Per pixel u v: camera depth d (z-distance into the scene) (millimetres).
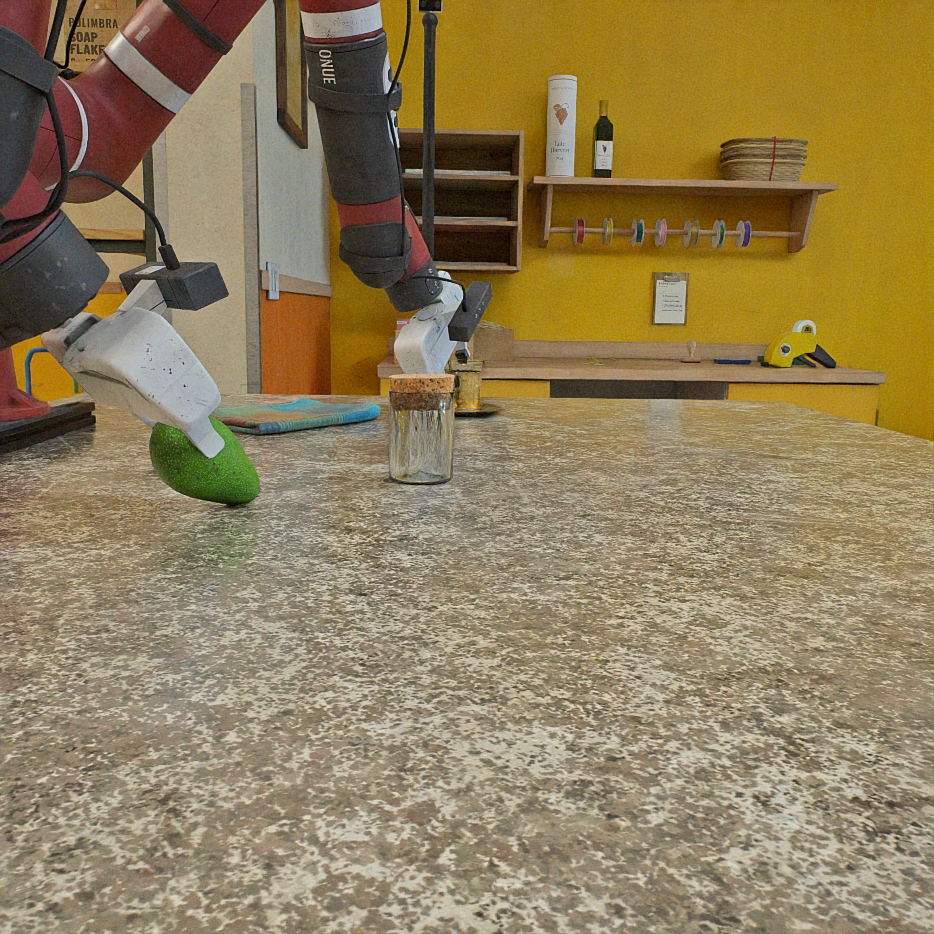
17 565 582
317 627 478
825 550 651
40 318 628
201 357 1928
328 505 773
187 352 629
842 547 660
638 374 2720
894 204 3277
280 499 793
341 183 1109
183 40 1101
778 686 412
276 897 259
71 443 1091
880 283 3321
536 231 3248
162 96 1127
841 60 3191
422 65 3145
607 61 3164
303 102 2456
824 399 2769
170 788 317
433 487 858
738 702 394
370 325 3281
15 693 392
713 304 3312
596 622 493
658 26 3152
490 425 1323
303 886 264
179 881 266
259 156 1918
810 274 3307
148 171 1931
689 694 402
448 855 281
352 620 490
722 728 369
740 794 319
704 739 360
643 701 394
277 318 2159
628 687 408
